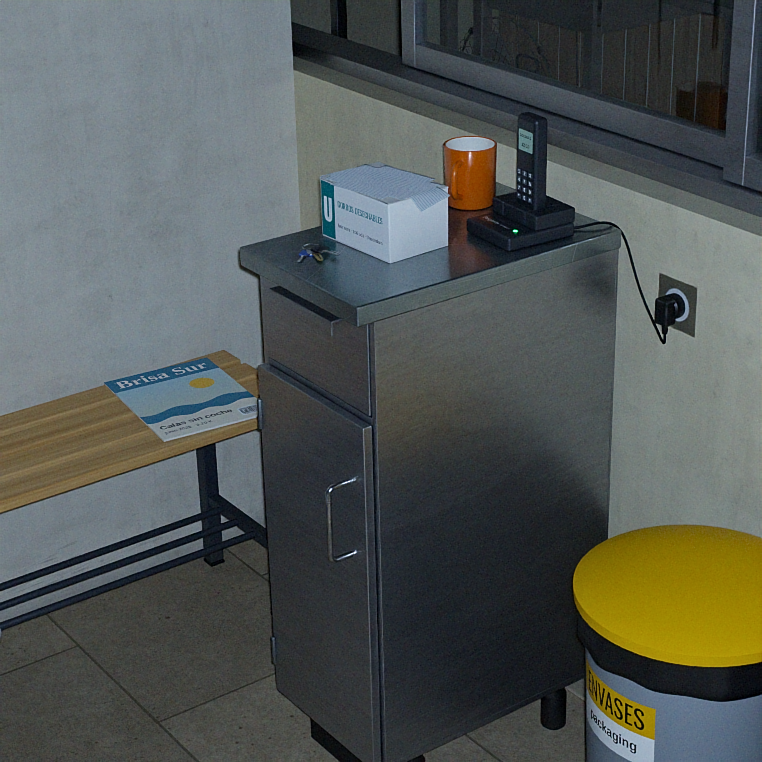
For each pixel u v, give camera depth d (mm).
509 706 2759
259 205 3280
